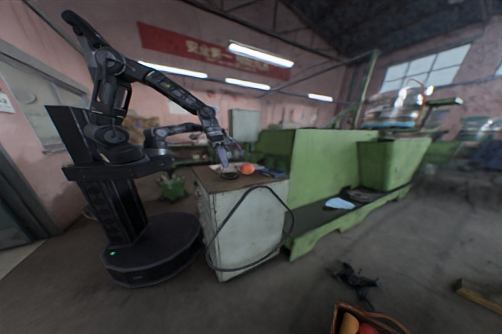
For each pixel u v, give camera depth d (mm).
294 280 850
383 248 1088
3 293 778
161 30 2939
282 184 731
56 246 1102
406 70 4912
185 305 725
